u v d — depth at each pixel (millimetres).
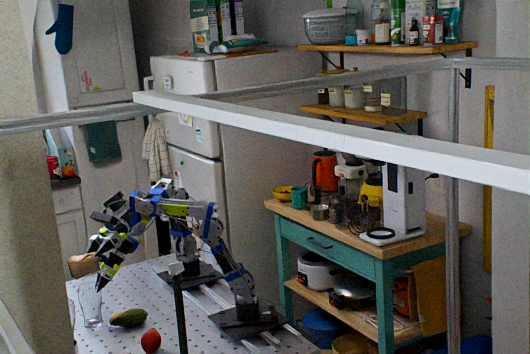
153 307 2635
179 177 3664
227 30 3648
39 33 4289
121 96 4181
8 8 1033
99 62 4075
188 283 2772
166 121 3675
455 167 475
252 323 2366
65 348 1180
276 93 1127
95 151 4065
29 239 1112
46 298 1145
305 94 3447
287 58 3351
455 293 1472
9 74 1050
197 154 3450
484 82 2634
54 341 1167
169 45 4209
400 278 2952
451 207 1412
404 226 2645
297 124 647
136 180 4340
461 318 3001
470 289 2916
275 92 1126
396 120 2846
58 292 1154
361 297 3001
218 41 3647
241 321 2383
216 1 3627
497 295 1913
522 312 1850
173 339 2369
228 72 3197
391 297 2704
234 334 2316
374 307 3061
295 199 3155
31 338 1146
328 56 3487
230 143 3274
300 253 3337
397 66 1261
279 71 3341
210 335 2376
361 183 3180
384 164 2585
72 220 4172
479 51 2628
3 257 1097
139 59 4749
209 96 1061
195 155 3435
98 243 2322
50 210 1120
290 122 660
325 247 2928
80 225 4204
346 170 3123
